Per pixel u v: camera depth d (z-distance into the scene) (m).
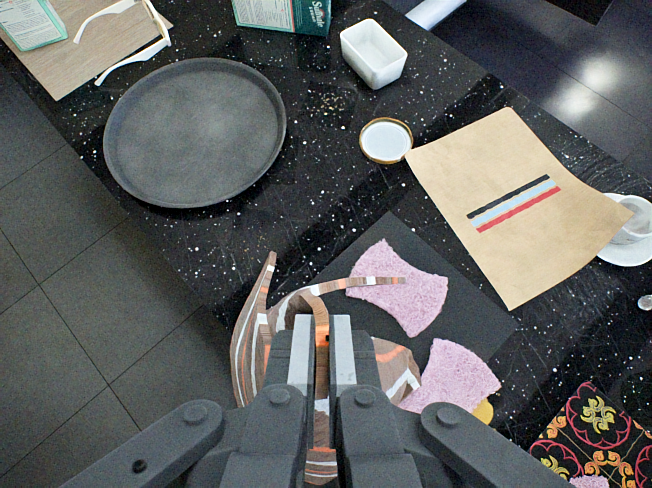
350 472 0.078
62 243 1.677
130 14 0.830
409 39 0.782
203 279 0.616
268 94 0.731
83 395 1.453
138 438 0.090
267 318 0.216
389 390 0.352
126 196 0.673
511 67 1.948
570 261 0.599
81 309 1.571
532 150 0.680
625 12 2.063
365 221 0.643
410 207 0.650
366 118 0.716
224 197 0.643
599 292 0.590
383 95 0.734
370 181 0.669
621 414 0.528
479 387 0.533
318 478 0.452
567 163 0.671
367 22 0.739
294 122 0.718
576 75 1.919
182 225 0.650
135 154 0.698
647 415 0.528
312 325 0.133
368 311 0.586
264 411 0.097
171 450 0.087
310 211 0.652
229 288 0.609
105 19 0.827
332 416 0.112
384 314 0.583
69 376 1.479
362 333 0.136
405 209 0.649
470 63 0.756
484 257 0.613
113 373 1.478
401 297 0.582
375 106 0.725
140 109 0.734
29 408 1.442
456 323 0.575
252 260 0.625
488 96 0.726
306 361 0.116
